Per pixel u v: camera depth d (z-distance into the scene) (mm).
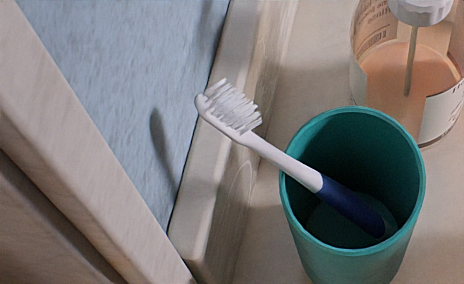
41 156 224
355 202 446
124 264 320
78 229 286
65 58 258
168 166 389
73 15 258
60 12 249
